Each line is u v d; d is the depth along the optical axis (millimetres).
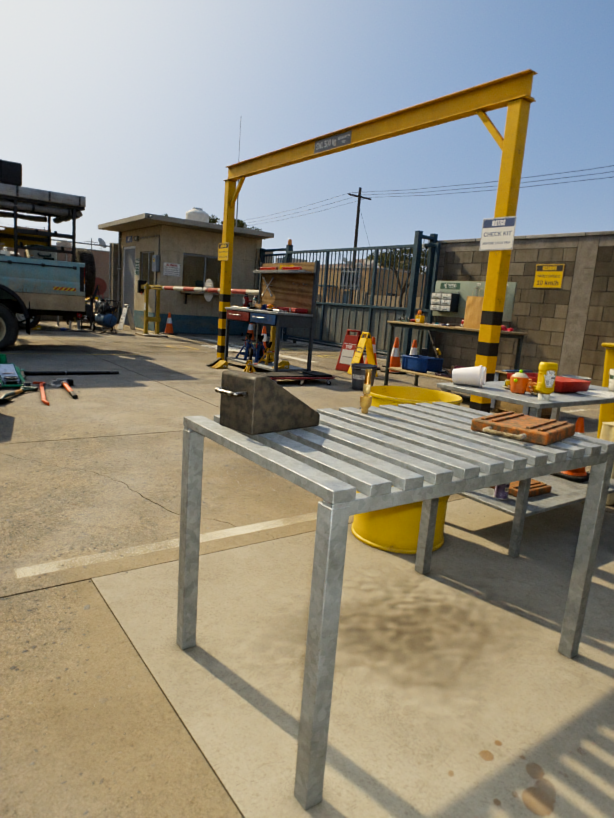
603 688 1433
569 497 2437
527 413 5263
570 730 1274
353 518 2482
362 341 7787
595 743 1239
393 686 1385
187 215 15691
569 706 1356
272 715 1256
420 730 1243
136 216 12534
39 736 1142
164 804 1011
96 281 12600
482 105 4334
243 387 1240
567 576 2064
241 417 1254
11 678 1305
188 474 1374
